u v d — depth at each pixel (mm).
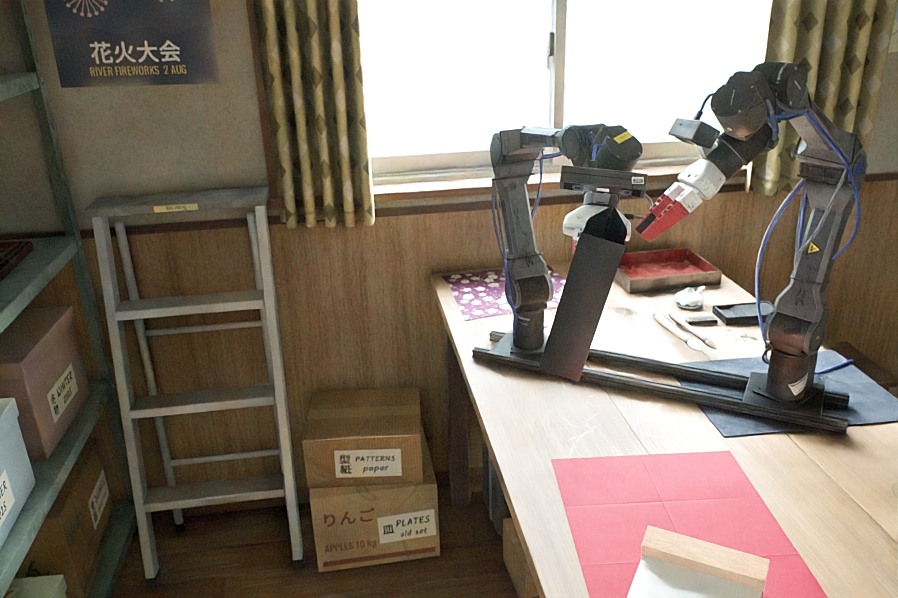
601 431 1319
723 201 2131
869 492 1143
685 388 1400
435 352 2181
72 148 1831
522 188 1503
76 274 1916
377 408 2056
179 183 1899
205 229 1948
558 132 1268
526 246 1501
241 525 2226
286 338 2098
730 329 1679
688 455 1244
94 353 2003
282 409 1949
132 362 2059
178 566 2076
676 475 1196
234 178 1914
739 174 2085
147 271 1970
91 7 1720
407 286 2091
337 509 1968
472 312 1809
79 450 1761
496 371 1534
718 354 1571
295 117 1824
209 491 1966
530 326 1519
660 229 1037
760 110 969
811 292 1273
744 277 2235
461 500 2267
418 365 2190
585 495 1157
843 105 2021
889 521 1082
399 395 2118
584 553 1041
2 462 1459
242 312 2050
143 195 1880
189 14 1755
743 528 1077
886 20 1936
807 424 1307
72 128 1813
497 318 1774
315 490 1976
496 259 2098
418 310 2123
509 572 2002
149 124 1835
